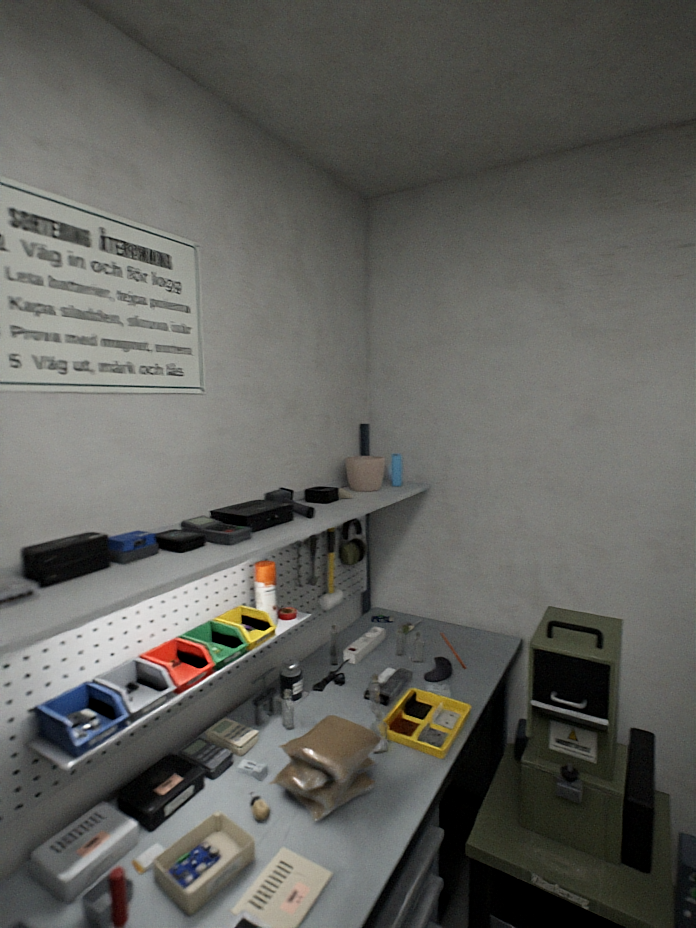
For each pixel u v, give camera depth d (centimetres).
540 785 144.9
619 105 152.6
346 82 139.9
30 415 106.4
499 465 203.3
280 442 178.1
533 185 186.4
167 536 121.4
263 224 165.2
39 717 105.7
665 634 179.4
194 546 120.2
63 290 110.7
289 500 156.6
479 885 144.8
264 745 141.6
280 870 102.8
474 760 222.1
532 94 146.5
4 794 102.5
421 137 169.5
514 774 170.7
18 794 104.8
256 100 147.7
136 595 92.8
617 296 176.3
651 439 175.5
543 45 126.4
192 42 123.7
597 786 136.9
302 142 171.7
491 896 154.0
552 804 143.7
